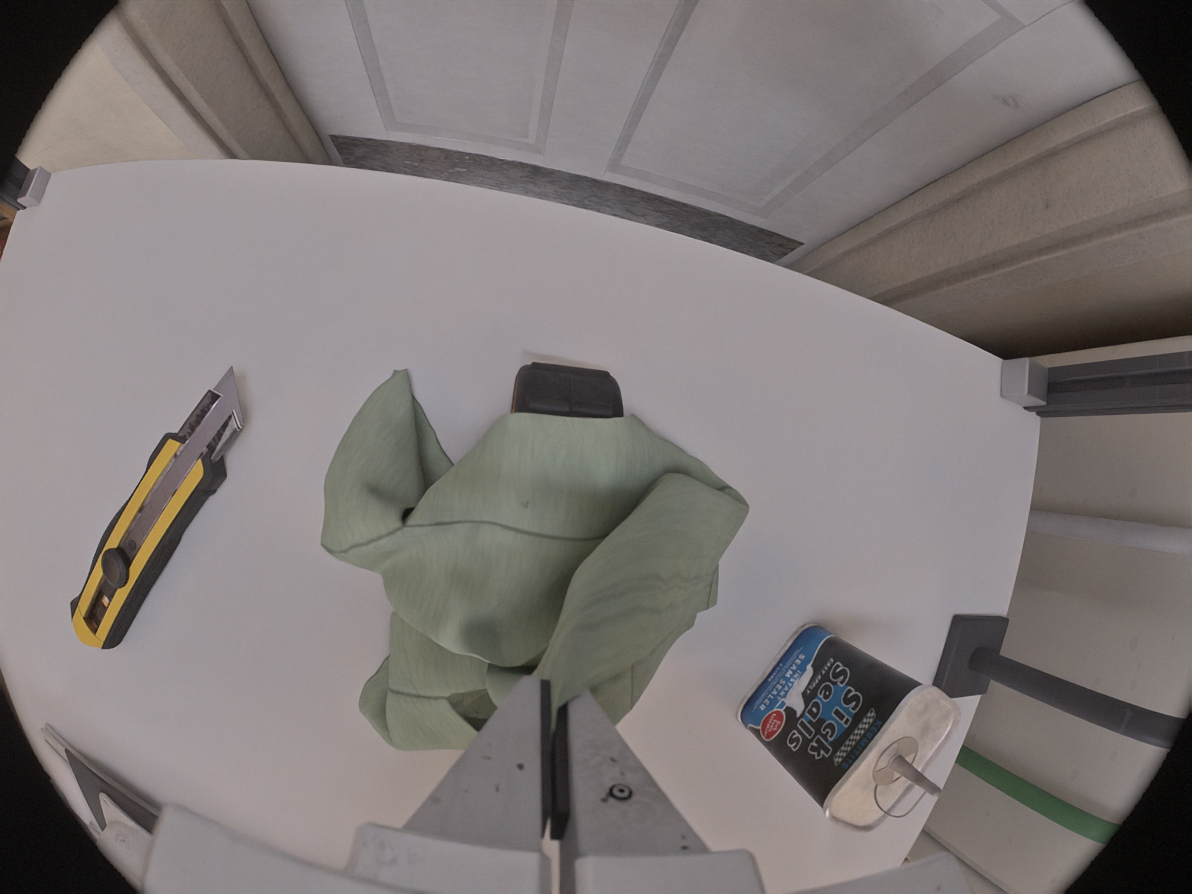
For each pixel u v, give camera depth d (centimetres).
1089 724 33.5
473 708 25.4
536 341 27.4
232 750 24.2
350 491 21.1
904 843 31.9
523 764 7.6
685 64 48.3
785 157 60.8
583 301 27.8
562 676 9.8
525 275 27.3
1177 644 24.4
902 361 31.0
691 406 28.7
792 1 34.5
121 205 22.9
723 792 29.0
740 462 29.1
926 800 32.1
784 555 29.5
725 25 40.4
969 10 26.6
